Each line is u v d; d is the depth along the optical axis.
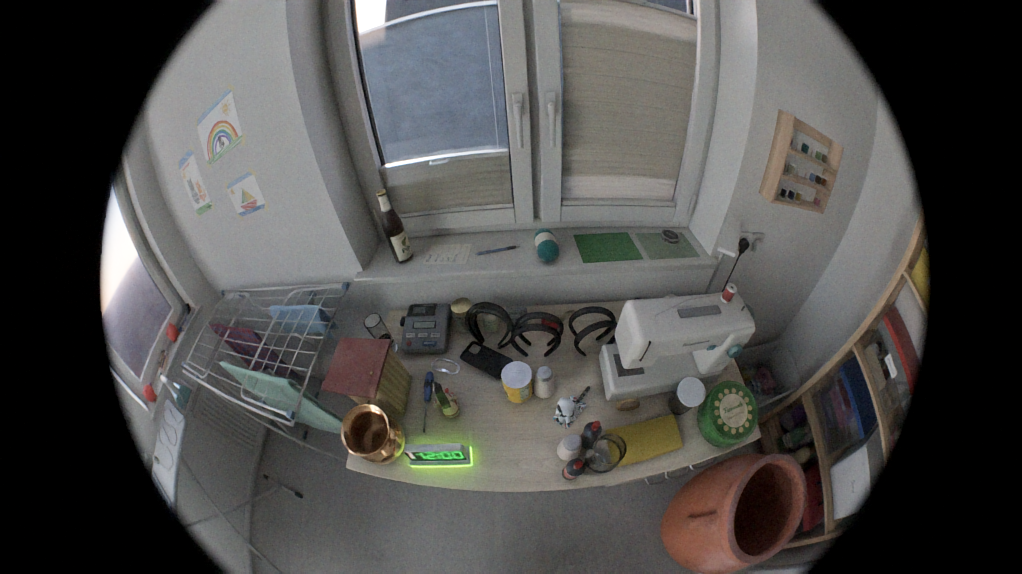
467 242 0.941
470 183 0.837
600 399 0.692
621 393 0.637
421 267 0.862
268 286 0.926
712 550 0.365
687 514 0.542
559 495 1.048
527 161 0.777
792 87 0.352
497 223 0.930
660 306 0.559
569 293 0.945
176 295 0.701
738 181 0.615
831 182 0.471
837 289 0.750
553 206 0.884
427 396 0.709
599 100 0.650
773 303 1.017
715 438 0.512
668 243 0.867
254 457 0.967
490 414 0.686
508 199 0.878
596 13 0.457
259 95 0.401
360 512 0.935
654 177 0.819
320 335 1.168
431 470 0.570
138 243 0.354
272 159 0.552
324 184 0.638
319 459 1.129
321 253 0.811
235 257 0.800
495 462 0.588
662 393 0.677
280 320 0.744
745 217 0.699
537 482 0.544
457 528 0.932
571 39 0.523
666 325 0.521
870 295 0.487
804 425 0.747
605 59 0.557
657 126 0.689
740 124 0.524
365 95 0.626
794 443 0.738
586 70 0.586
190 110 0.301
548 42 0.526
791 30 0.208
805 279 0.896
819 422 0.577
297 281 0.905
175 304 0.680
